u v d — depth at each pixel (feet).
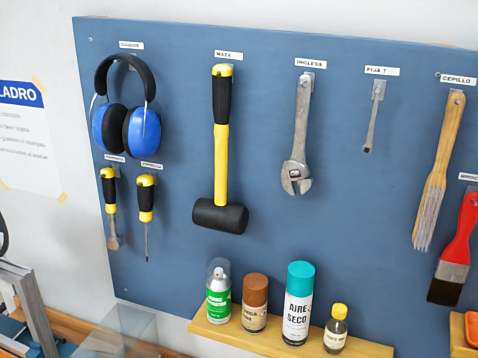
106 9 2.614
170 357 3.880
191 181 2.849
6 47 3.026
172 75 2.546
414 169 2.287
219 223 2.634
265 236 2.835
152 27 2.454
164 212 3.057
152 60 2.548
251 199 2.743
